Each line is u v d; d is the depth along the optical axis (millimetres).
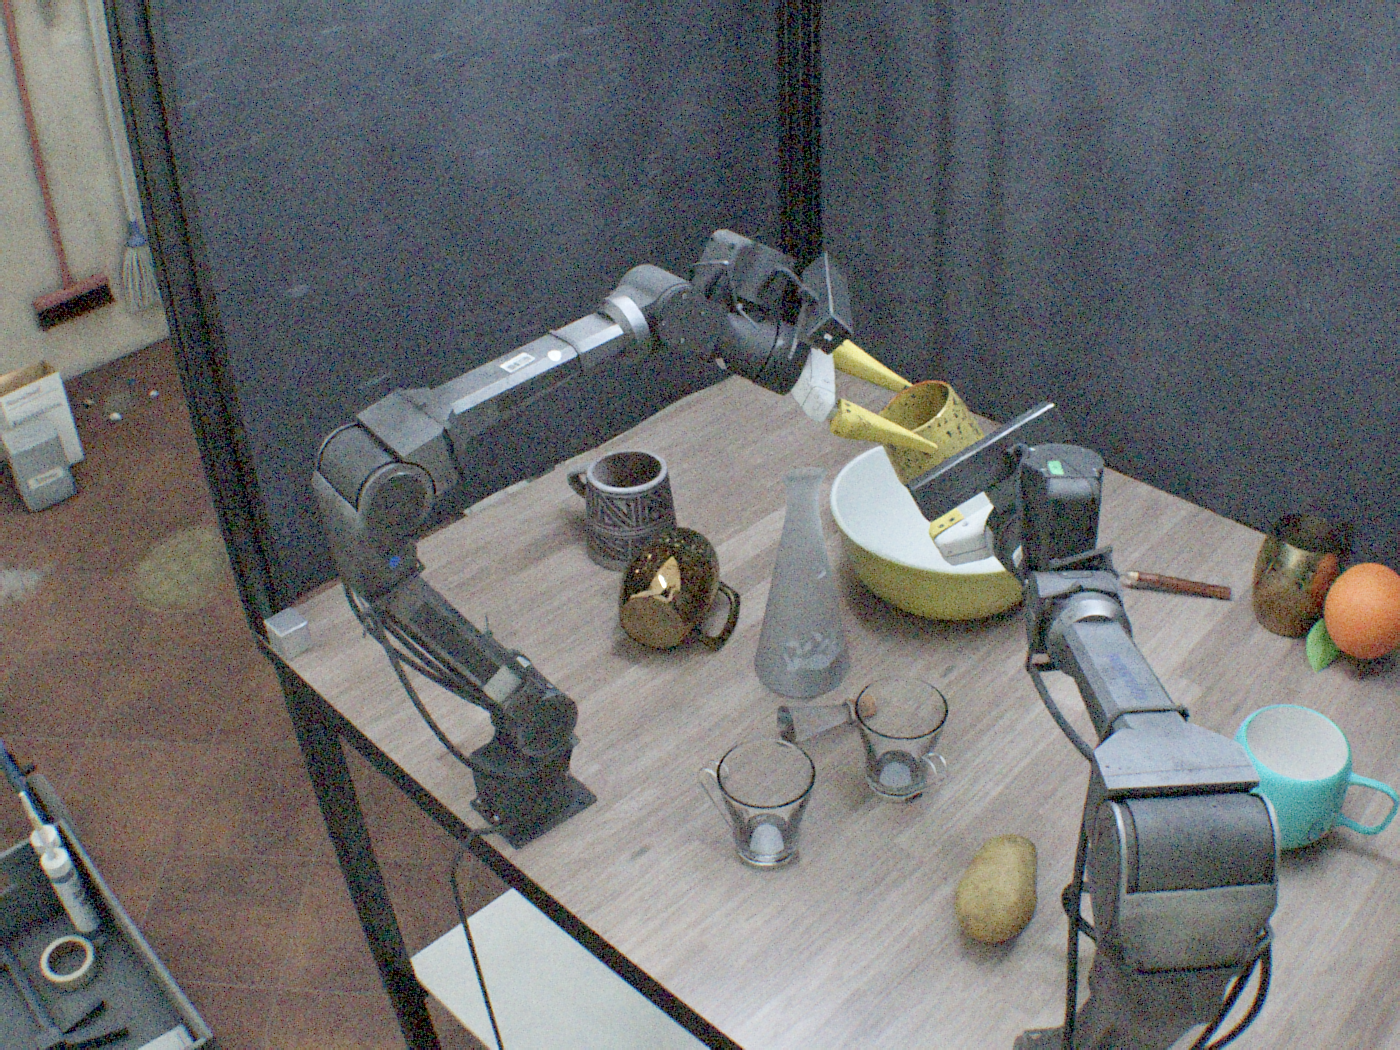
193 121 1139
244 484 1292
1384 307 1283
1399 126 1182
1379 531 1393
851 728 1259
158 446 3568
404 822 2344
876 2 1594
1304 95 1246
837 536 1535
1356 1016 926
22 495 3317
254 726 2567
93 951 1979
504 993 1751
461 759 968
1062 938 1028
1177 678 1297
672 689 1316
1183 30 1315
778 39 1685
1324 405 1381
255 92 1180
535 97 1436
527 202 1491
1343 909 1023
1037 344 1655
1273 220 1335
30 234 3688
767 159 1766
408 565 938
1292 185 1303
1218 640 1345
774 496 1611
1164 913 562
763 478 1647
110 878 2202
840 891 1086
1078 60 1425
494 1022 1252
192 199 1125
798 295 1861
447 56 1331
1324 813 1028
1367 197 1240
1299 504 1456
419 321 1442
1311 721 1094
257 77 1175
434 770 1222
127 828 2313
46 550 3129
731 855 1125
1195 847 565
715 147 1678
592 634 1394
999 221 1606
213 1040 1682
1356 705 1242
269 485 1369
